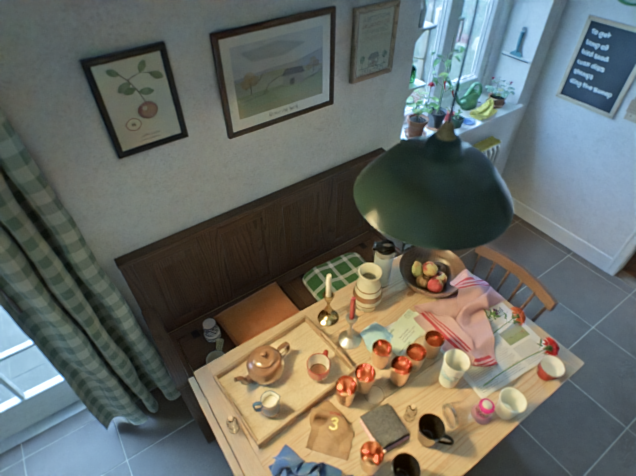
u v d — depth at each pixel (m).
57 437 2.166
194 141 1.588
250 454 1.394
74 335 1.582
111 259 1.689
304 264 2.408
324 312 1.782
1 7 1.046
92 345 1.855
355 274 2.257
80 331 1.638
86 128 1.337
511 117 2.876
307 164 2.010
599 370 2.376
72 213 1.479
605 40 2.340
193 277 1.958
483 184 0.869
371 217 0.926
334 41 1.657
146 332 2.061
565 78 2.601
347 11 1.633
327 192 2.148
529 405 1.494
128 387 2.177
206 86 1.485
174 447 2.122
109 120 1.346
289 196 1.987
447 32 2.377
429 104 2.420
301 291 2.265
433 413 1.377
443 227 0.856
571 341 2.516
